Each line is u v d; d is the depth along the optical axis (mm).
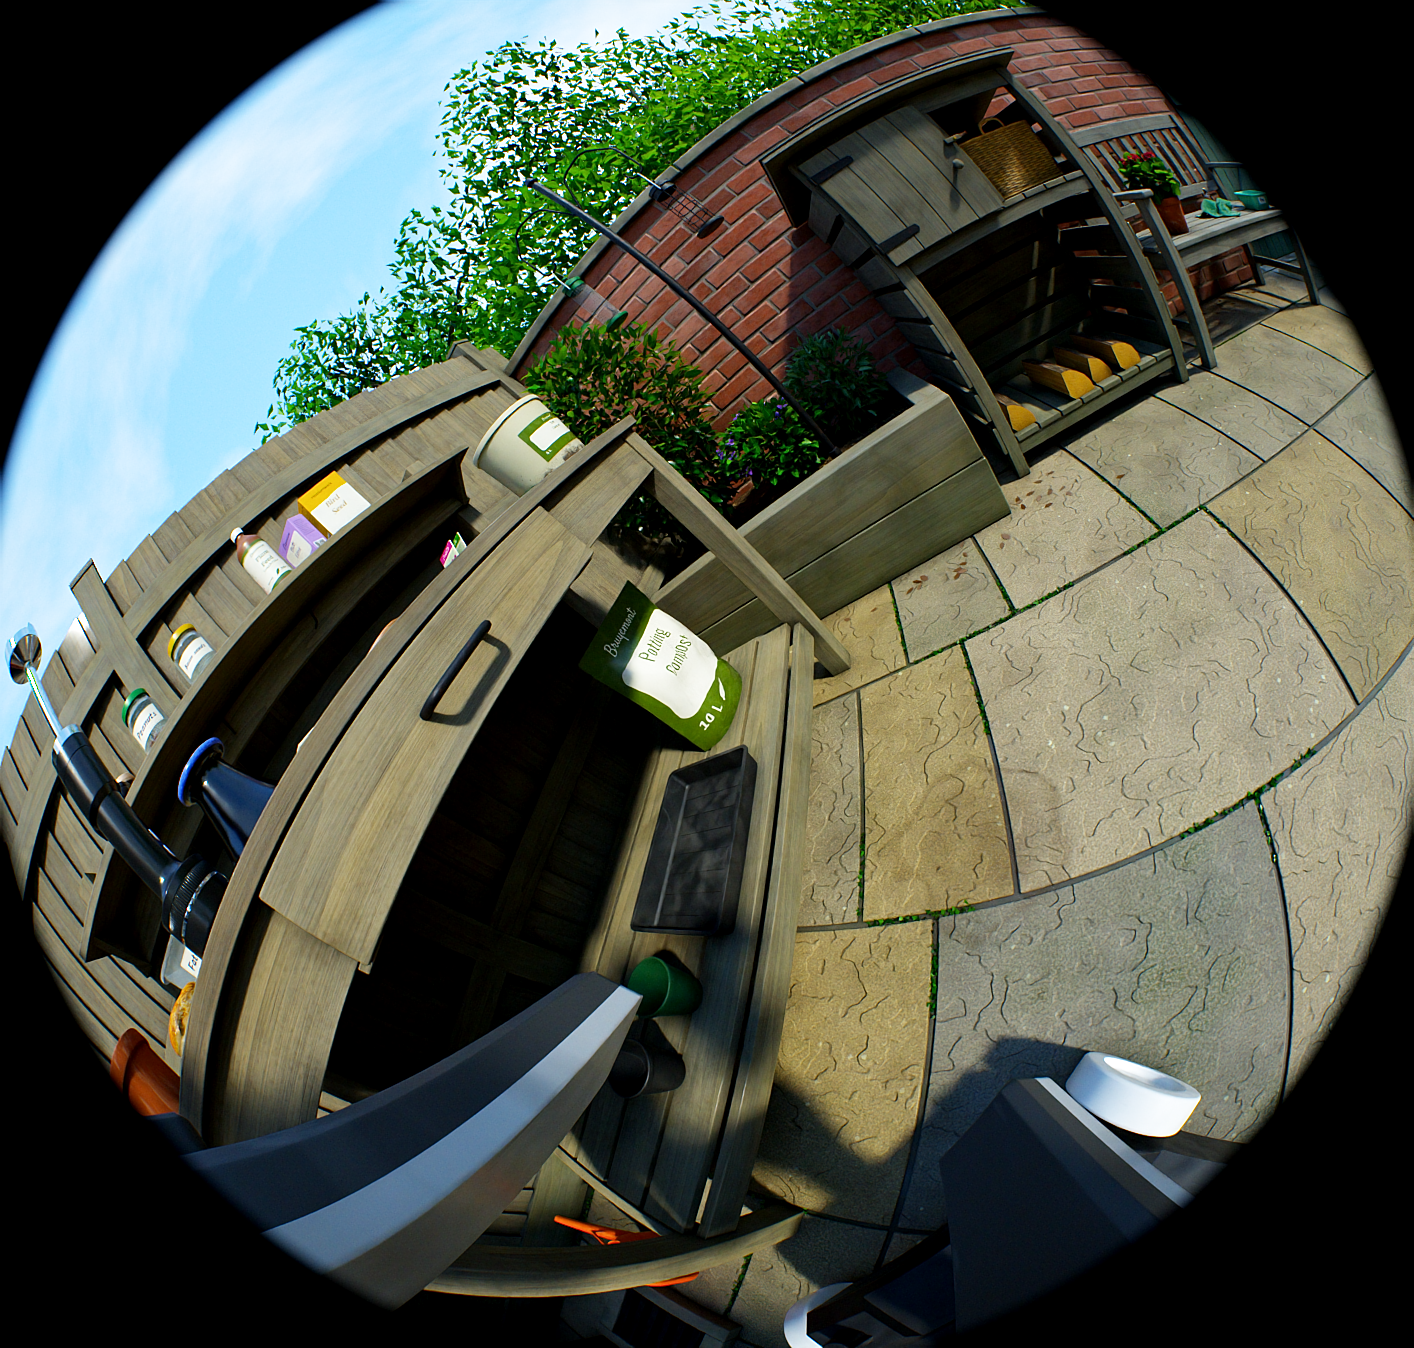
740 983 507
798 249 1011
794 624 1070
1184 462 508
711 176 833
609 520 665
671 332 1325
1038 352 978
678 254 1087
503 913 761
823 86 446
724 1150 310
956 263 859
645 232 1028
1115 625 576
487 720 967
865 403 1215
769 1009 482
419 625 358
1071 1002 301
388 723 302
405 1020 499
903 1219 167
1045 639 706
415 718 323
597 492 672
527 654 1127
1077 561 718
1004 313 928
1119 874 364
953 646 910
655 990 552
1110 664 554
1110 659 558
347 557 688
